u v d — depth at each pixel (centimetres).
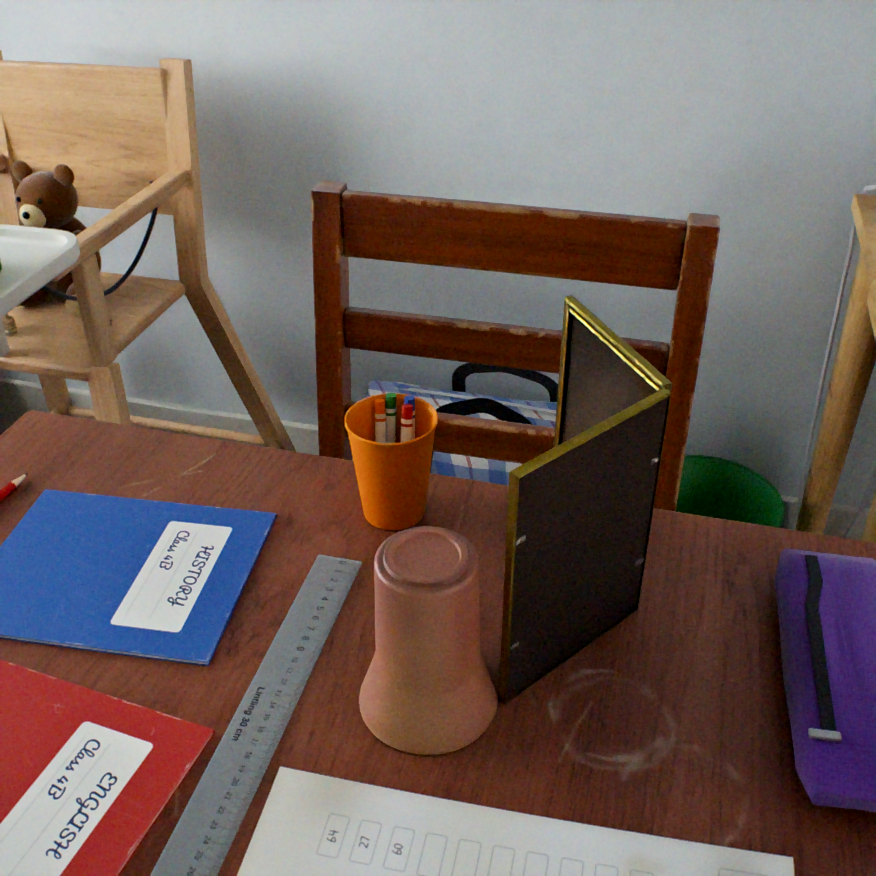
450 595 54.0
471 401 154.4
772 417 166.8
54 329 144.8
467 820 55.4
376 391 165.1
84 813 55.3
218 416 197.3
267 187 167.9
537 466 53.0
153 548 74.4
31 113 151.0
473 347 100.8
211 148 166.6
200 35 156.0
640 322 163.6
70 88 146.8
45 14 160.8
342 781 57.5
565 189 154.4
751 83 138.5
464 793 57.0
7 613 68.6
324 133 159.8
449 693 58.0
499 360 100.9
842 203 144.3
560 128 149.3
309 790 56.9
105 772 57.6
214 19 153.9
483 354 100.9
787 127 140.5
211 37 155.7
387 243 98.1
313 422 193.8
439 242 96.6
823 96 136.9
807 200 145.4
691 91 141.3
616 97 144.6
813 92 136.9
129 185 153.6
